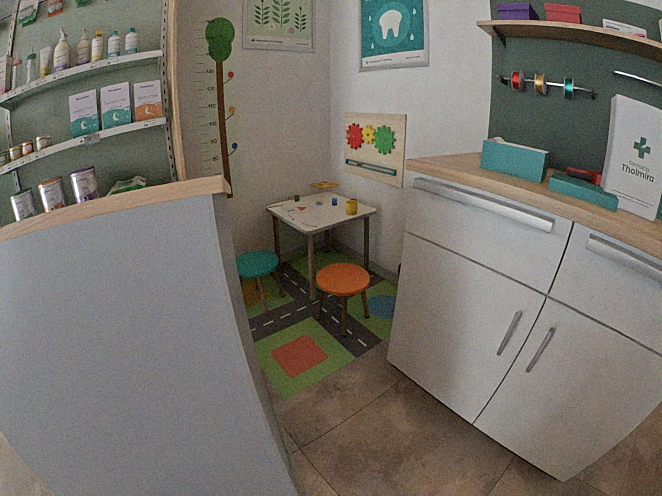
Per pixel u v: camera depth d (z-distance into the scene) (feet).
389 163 4.875
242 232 5.603
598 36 1.381
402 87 4.179
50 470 0.713
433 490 2.013
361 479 2.234
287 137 5.476
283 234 6.270
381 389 3.389
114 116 2.684
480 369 2.267
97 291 0.911
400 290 2.946
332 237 7.176
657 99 1.217
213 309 1.122
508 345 1.975
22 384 0.702
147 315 1.013
